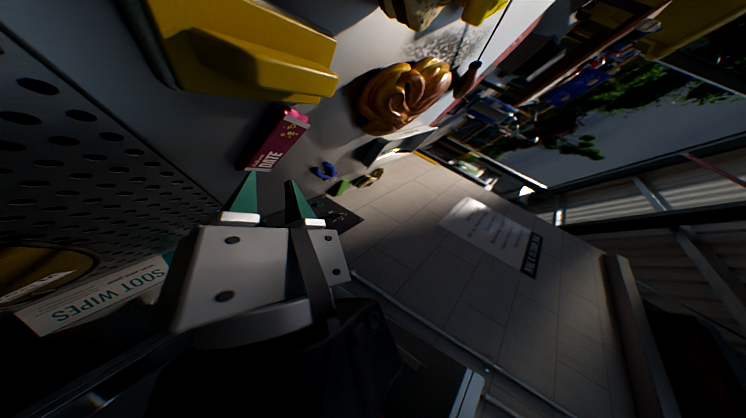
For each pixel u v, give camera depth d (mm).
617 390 556
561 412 465
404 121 280
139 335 328
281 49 109
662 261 1918
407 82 203
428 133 488
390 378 88
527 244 903
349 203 739
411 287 580
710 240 1854
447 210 899
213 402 53
